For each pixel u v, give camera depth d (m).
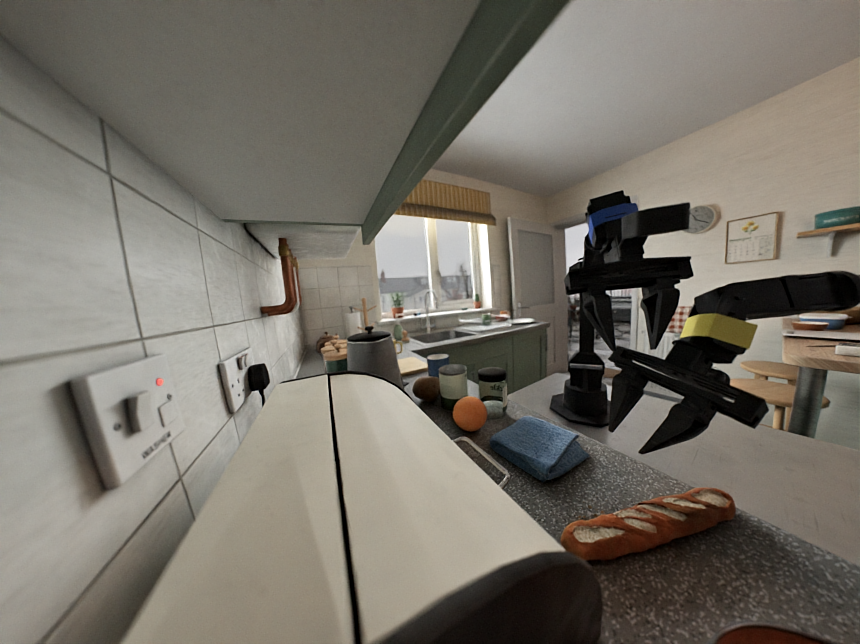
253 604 0.077
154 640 0.067
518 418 0.513
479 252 2.429
